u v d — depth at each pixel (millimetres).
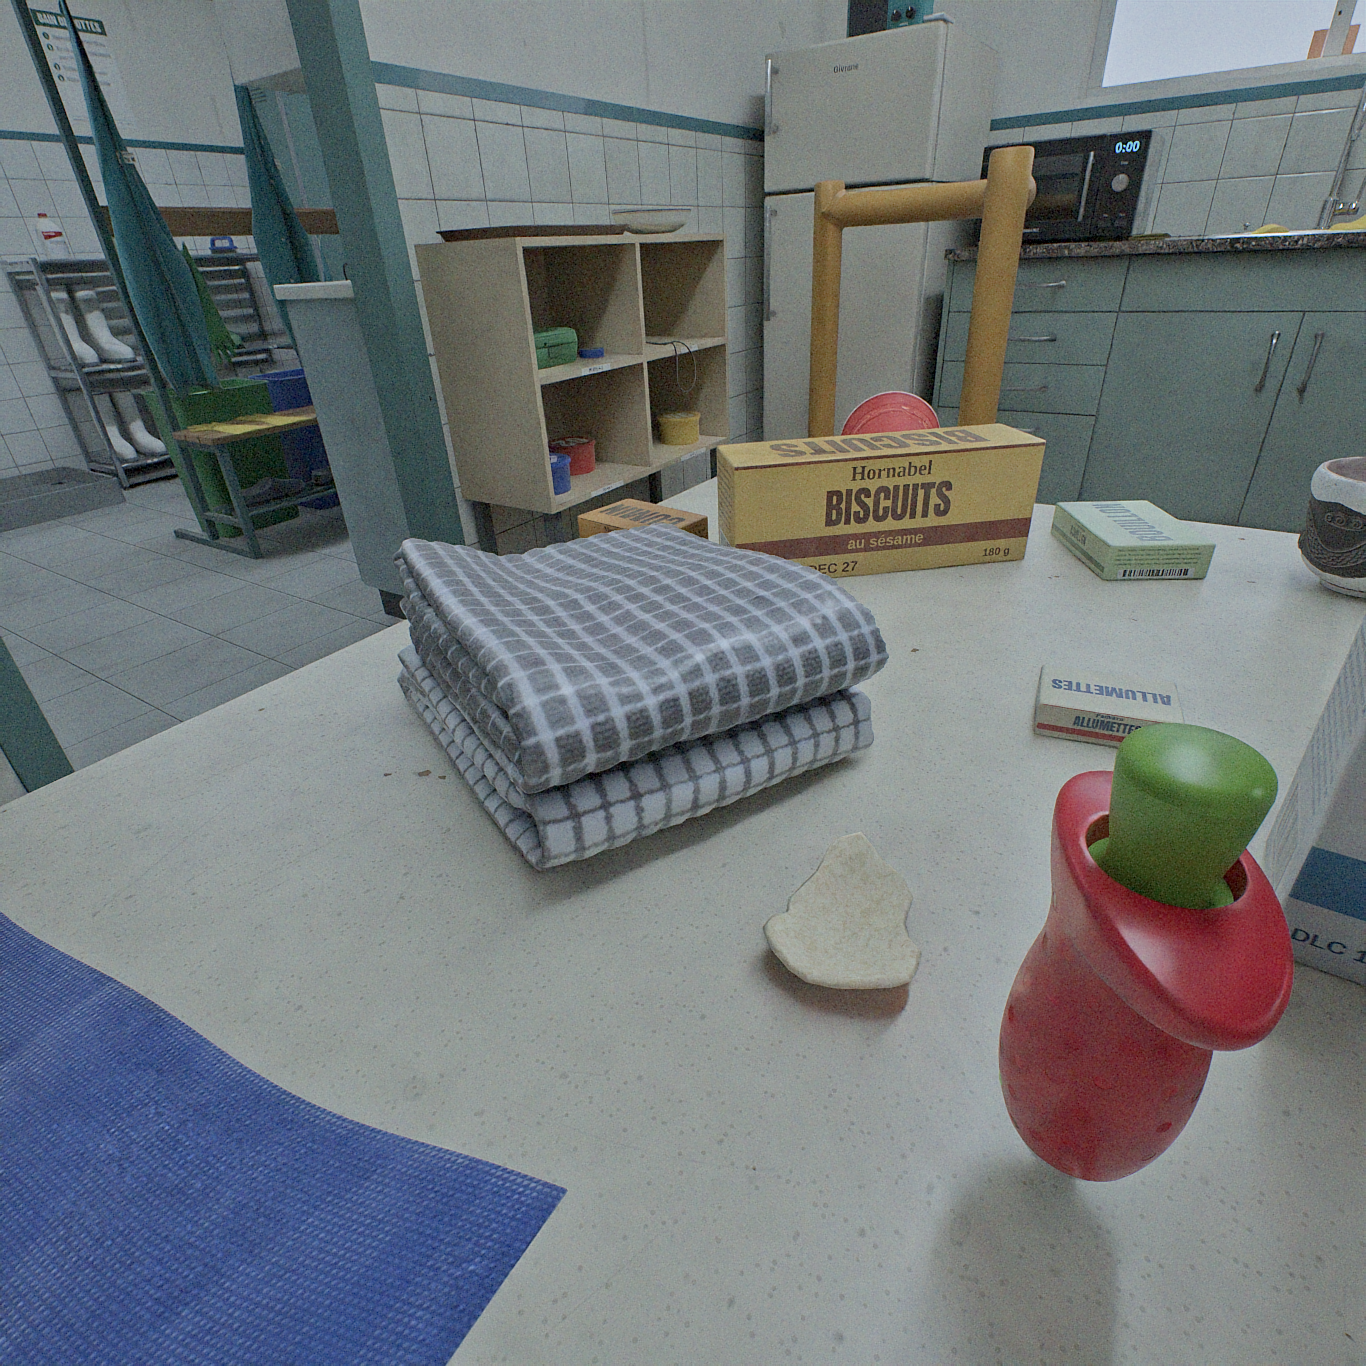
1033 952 145
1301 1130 176
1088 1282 152
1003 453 452
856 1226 163
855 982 202
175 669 2075
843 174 2360
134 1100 193
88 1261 162
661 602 286
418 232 1625
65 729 1823
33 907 257
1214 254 2021
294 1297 155
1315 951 210
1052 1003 136
